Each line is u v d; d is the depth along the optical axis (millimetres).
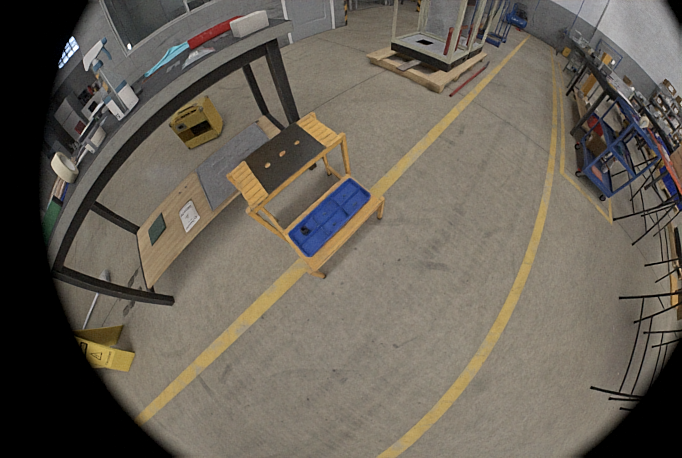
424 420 486
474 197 1138
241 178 593
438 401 544
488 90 1866
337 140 696
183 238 702
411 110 1544
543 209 1103
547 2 3928
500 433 368
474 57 2111
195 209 787
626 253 851
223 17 1408
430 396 563
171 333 543
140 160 1193
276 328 711
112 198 907
